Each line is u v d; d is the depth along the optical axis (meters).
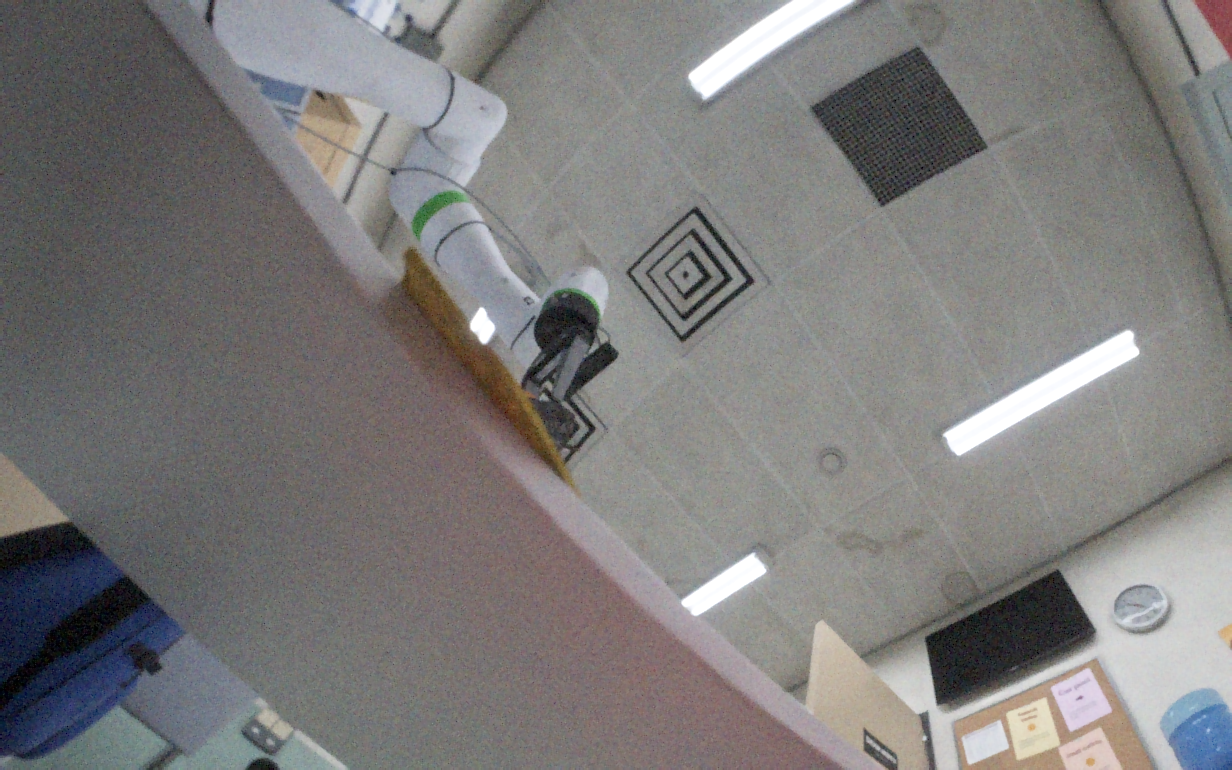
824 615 2.890
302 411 0.107
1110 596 2.188
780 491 2.386
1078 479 2.358
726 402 2.094
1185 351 1.905
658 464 2.267
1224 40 0.100
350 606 0.176
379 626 0.185
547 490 0.154
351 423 0.115
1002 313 1.863
